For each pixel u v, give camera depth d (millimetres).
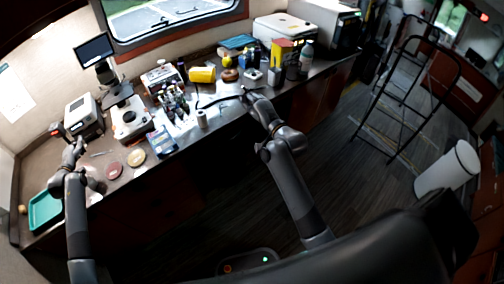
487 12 1287
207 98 948
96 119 756
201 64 1158
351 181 1588
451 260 84
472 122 1877
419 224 97
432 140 1849
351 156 1758
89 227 681
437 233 104
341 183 1582
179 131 816
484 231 712
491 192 876
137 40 881
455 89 2016
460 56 1700
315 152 1801
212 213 1446
